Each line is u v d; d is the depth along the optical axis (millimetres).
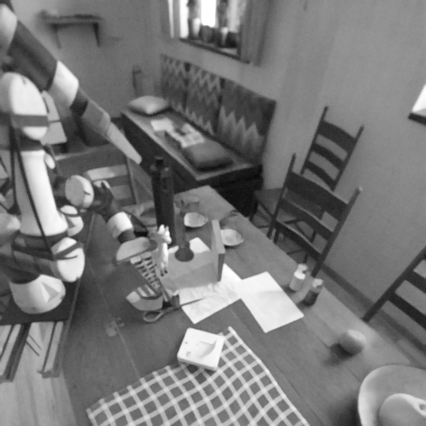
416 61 1176
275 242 1738
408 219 1430
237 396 605
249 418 575
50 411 1334
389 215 1506
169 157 2286
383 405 562
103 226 996
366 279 1776
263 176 2270
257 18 1699
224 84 2205
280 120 1914
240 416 577
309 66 1595
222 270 795
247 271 868
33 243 506
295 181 1147
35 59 483
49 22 2673
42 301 656
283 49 1700
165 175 742
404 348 1640
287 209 1234
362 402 580
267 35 1761
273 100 1860
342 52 1416
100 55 3184
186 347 660
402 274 974
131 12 3080
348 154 1458
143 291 794
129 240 694
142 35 3196
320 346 697
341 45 1408
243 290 811
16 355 632
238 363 657
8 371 594
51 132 2893
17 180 449
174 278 834
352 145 1427
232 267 878
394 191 1439
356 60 1373
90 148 3349
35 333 1617
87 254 894
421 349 1609
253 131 2016
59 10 2792
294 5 1543
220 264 776
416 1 1109
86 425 556
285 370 651
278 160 2062
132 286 809
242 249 938
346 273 1896
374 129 1415
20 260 542
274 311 765
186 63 2493
